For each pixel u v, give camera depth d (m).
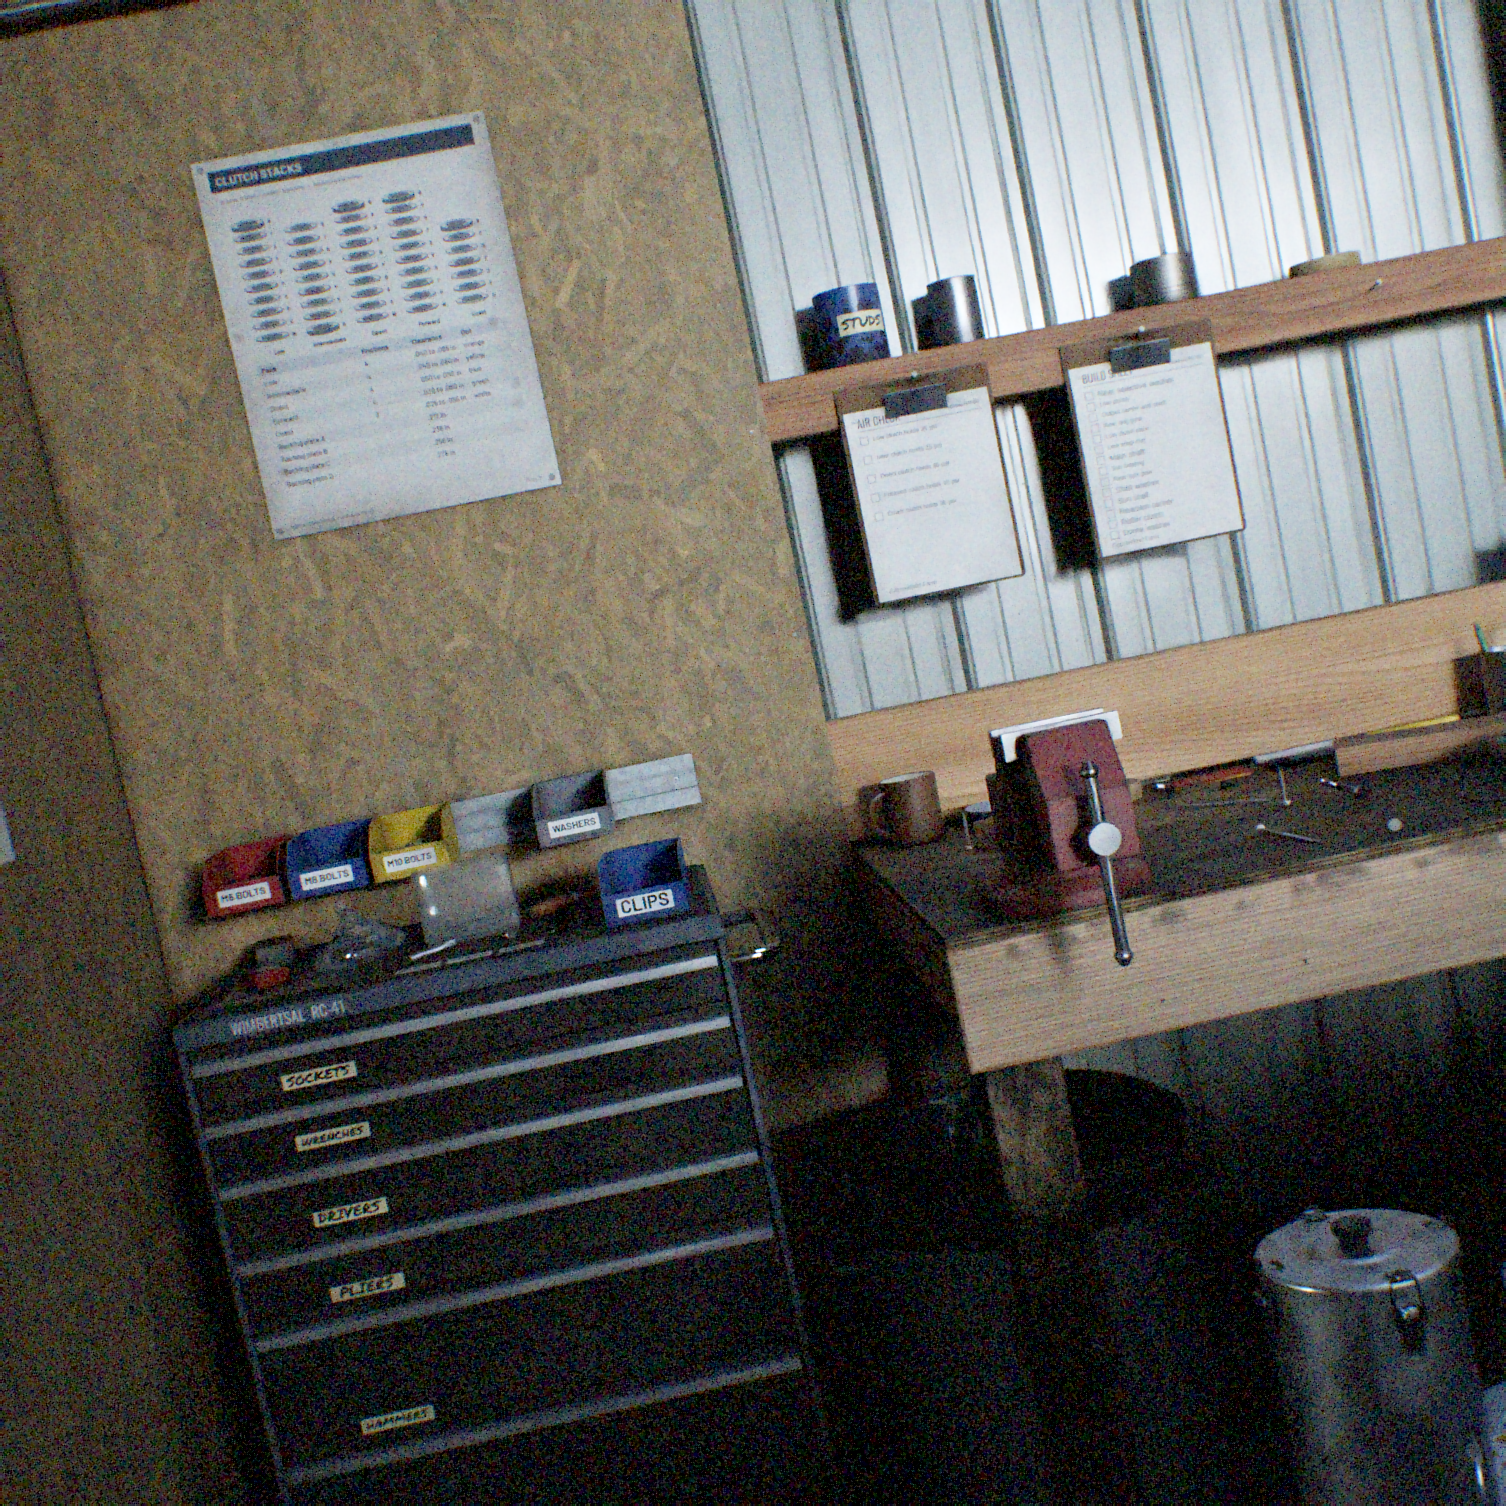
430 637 2.640
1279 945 1.964
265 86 2.567
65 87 2.548
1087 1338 2.022
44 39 2.541
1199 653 2.722
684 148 2.614
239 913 2.650
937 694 2.838
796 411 2.653
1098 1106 2.474
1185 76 2.795
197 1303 2.469
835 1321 2.758
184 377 2.588
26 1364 1.864
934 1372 2.201
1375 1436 1.379
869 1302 2.760
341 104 2.576
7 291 2.563
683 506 2.652
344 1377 2.240
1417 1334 1.358
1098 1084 2.470
